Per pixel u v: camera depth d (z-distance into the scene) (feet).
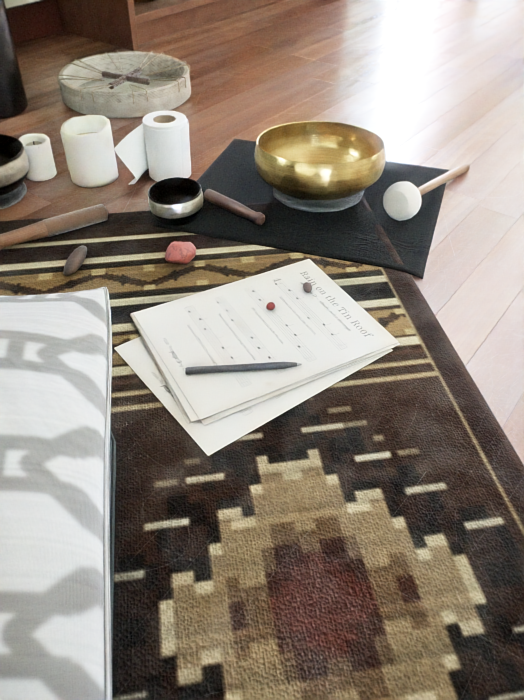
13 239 3.093
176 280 2.936
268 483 2.069
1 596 1.005
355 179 3.201
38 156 3.628
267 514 1.979
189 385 2.376
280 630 1.703
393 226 3.365
